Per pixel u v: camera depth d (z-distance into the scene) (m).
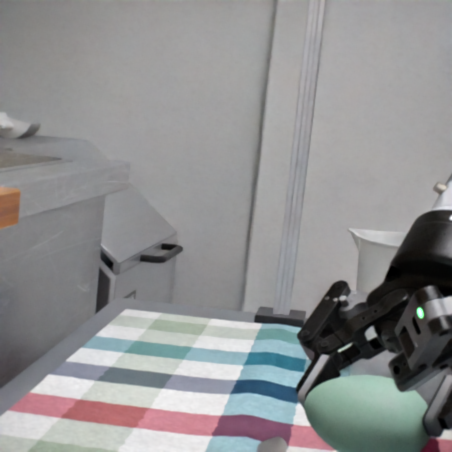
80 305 1.497
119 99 2.135
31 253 1.255
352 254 2.037
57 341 1.406
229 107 2.104
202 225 2.142
